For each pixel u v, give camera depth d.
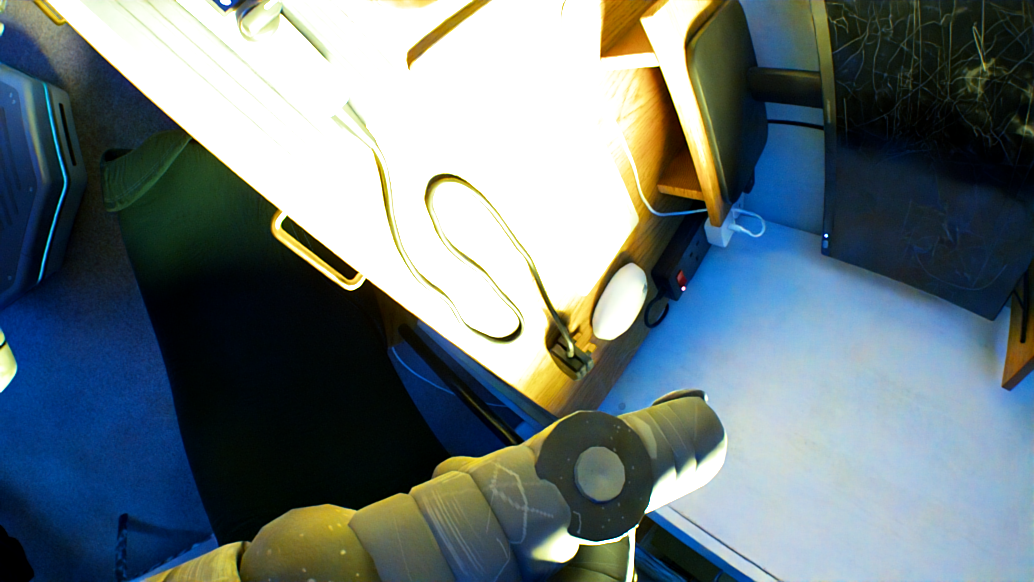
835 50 0.227
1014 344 0.231
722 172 0.381
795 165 0.522
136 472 0.747
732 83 0.339
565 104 0.324
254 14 0.133
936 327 0.376
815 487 0.407
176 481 0.837
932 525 0.272
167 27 0.133
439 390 1.349
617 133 0.395
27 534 0.479
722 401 0.552
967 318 0.341
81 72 0.401
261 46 0.159
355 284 0.347
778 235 0.624
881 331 0.438
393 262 0.296
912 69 0.177
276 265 0.462
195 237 0.388
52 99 0.320
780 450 0.463
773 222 0.672
